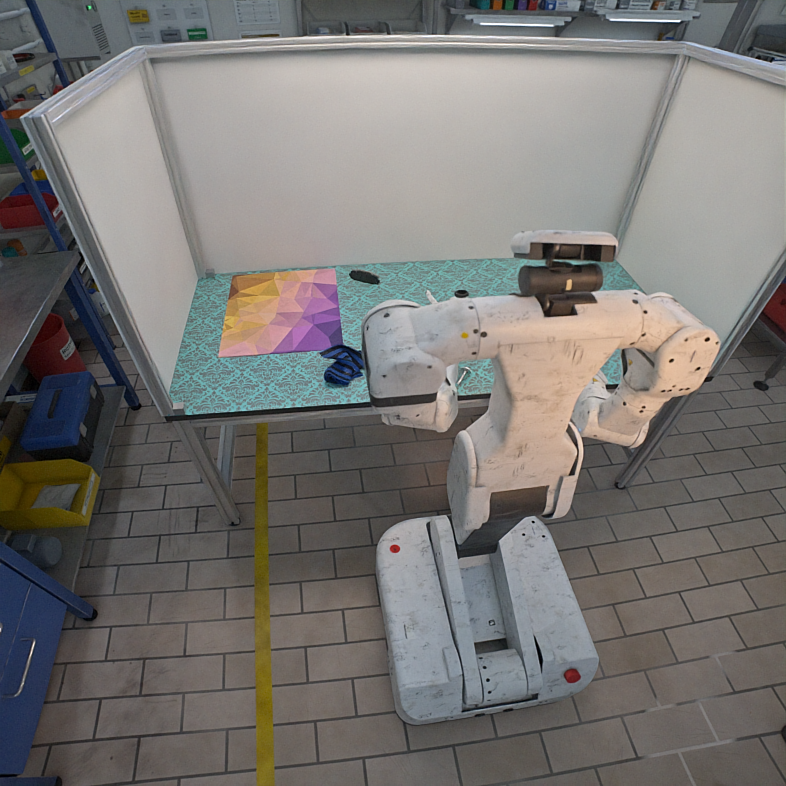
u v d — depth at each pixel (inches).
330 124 58.95
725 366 101.72
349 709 57.25
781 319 92.14
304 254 73.36
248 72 53.14
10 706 45.42
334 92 55.96
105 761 52.52
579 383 31.54
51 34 107.19
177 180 61.11
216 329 64.51
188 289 67.59
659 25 138.37
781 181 45.36
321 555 72.34
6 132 68.99
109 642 62.32
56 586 56.58
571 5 124.14
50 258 66.92
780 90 44.12
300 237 71.07
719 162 52.86
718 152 52.75
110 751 53.24
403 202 68.40
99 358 103.26
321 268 74.86
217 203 65.47
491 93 57.57
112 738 54.20
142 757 52.91
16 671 47.05
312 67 53.50
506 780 51.56
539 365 30.04
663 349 30.00
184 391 56.49
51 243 103.66
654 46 53.42
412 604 52.87
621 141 63.50
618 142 63.59
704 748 53.26
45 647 52.45
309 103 56.67
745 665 59.62
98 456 76.01
